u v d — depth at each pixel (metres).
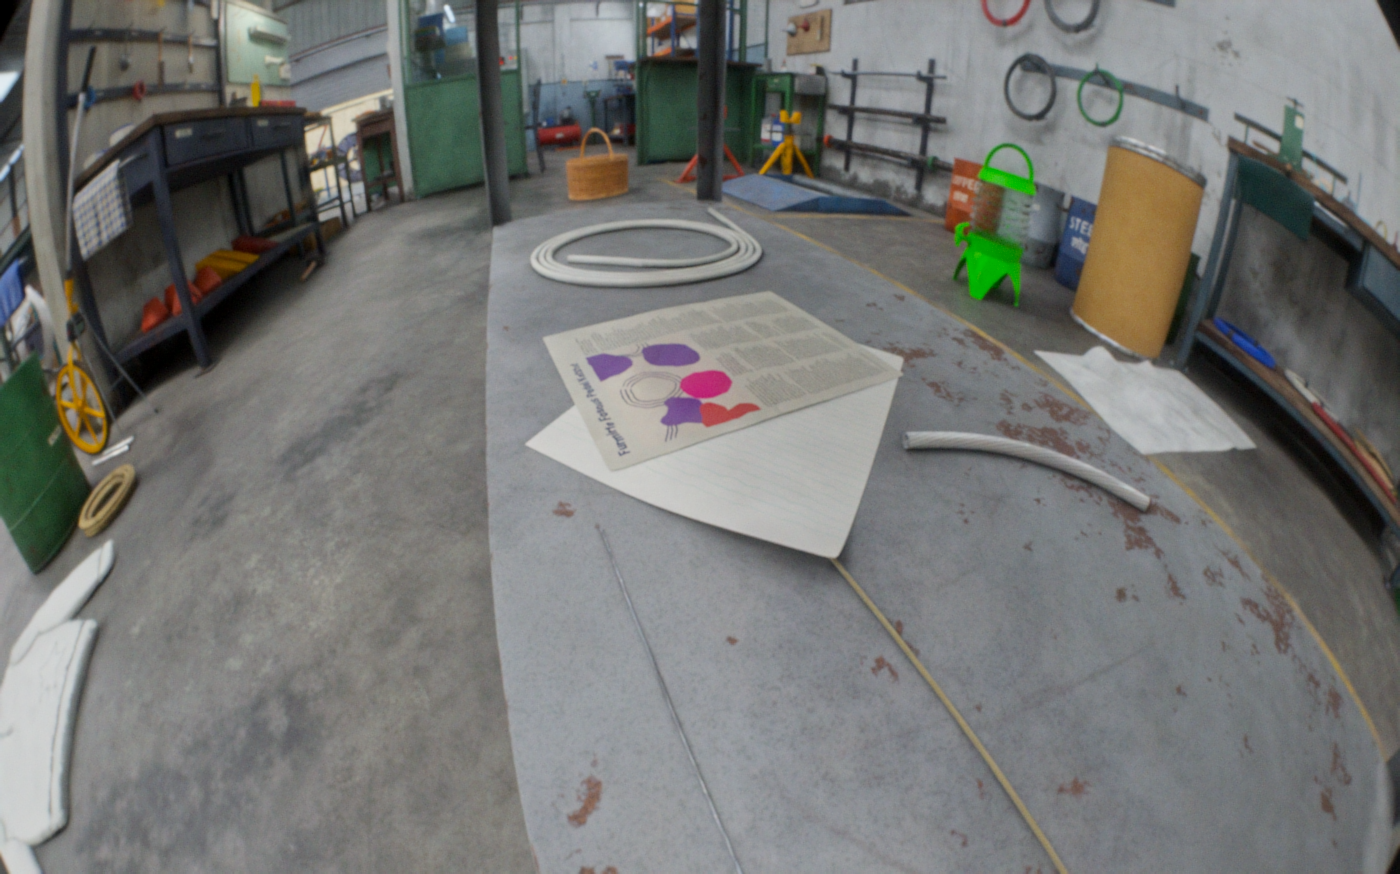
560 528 0.250
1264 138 0.670
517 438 0.313
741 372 0.382
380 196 4.488
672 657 0.194
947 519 0.258
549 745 0.160
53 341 1.271
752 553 0.240
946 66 2.269
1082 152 1.658
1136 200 0.966
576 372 0.384
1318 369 0.687
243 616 0.414
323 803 0.282
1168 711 0.141
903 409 0.351
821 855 0.130
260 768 0.283
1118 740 0.139
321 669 0.390
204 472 0.623
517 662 0.187
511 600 0.212
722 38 0.856
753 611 0.213
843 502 0.269
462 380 0.878
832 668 0.189
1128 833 0.105
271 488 0.606
